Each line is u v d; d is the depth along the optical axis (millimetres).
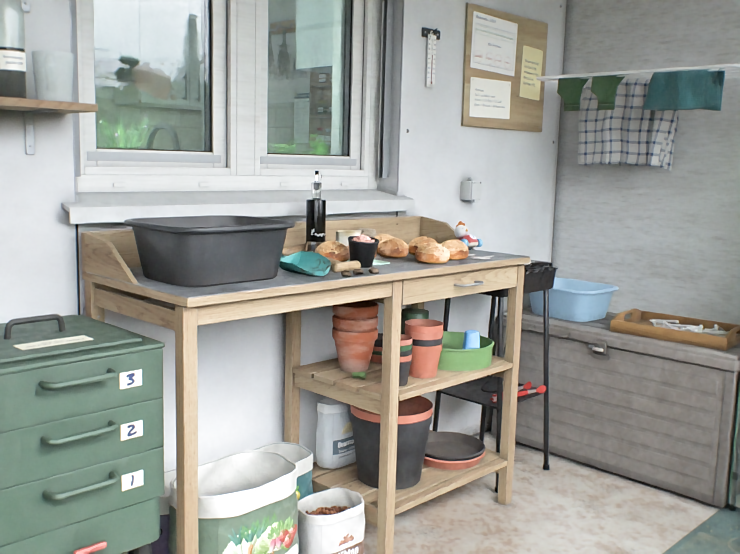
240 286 1814
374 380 2352
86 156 2113
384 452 2216
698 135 3108
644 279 3317
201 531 1853
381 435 2219
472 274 2386
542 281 2858
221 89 2390
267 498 1928
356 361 2421
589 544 2419
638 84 3067
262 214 2340
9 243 1874
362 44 2785
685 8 3103
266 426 2516
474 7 2991
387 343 2172
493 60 3114
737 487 2774
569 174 3525
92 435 1560
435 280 2263
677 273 3214
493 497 2742
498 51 3130
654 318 3137
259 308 1822
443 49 2909
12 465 1493
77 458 1586
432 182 2955
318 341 2634
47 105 1731
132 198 2116
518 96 3265
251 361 2441
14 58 1717
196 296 1669
